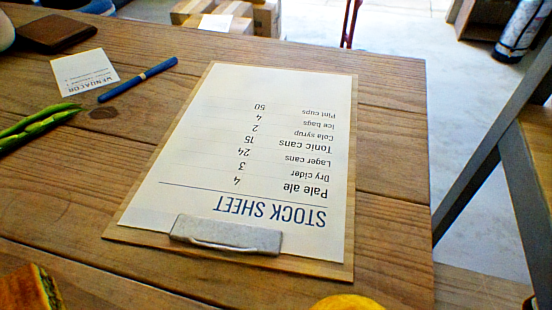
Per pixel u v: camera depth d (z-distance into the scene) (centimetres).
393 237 29.1
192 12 169.5
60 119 39.5
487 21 245.2
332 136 37.6
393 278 26.5
